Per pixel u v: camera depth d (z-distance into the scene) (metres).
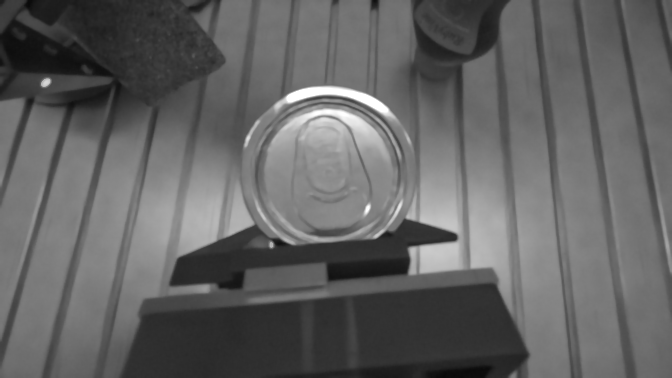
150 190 0.347
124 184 0.349
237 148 0.370
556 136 0.354
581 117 0.359
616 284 0.323
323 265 0.090
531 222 0.332
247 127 0.363
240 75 0.379
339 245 0.095
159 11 0.228
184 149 0.358
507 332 0.079
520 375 0.309
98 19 0.224
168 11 0.229
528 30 0.387
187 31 0.241
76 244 0.337
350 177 0.112
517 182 0.342
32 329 0.315
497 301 0.085
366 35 0.390
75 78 0.196
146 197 0.345
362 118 0.116
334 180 0.112
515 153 0.350
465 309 0.084
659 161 0.345
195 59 0.255
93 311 0.318
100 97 0.375
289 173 0.112
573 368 0.308
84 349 0.310
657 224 0.335
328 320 0.084
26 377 0.305
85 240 0.335
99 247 0.333
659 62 0.374
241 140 0.359
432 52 0.328
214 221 0.338
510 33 0.387
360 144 0.113
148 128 0.368
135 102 0.373
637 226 0.329
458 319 0.082
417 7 0.313
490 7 0.265
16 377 0.305
